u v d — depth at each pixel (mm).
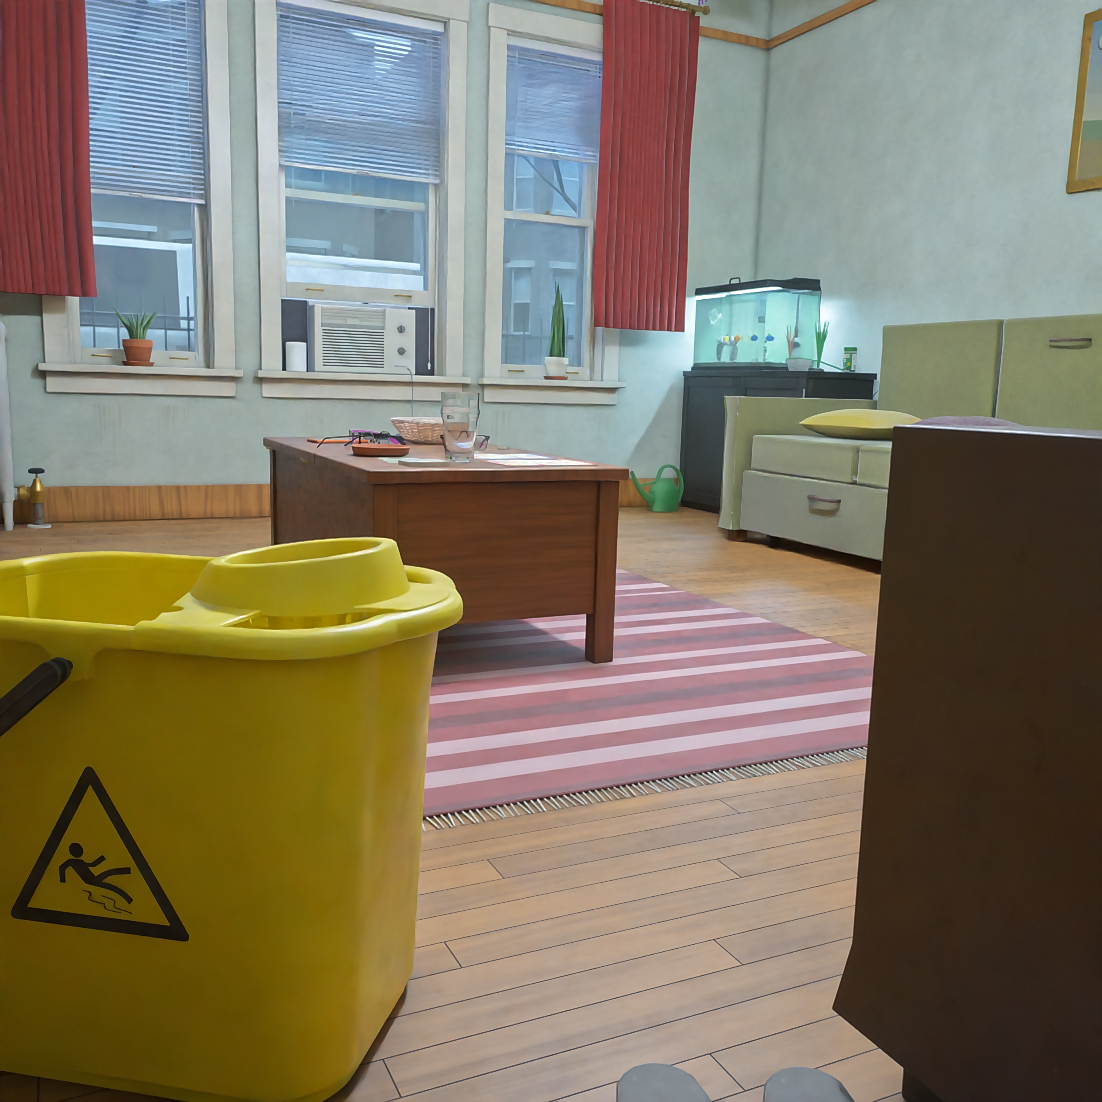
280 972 857
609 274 5052
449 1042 994
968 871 805
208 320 4528
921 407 4279
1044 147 3967
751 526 4237
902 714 853
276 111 4419
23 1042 916
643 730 1892
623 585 3271
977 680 790
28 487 4240
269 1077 875
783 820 1529
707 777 1689
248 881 841
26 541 3813
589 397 5272
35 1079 928
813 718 1992
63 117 3959
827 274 5088
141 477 4431
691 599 3085
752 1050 995
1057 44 3901
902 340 4364
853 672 2329
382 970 969
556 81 5011
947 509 809
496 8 4754
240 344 4520
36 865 878
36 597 1100
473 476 2124
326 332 4657
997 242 4177
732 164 5442
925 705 833
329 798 843
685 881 1331
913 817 850
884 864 879
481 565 2187
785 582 3438
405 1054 974
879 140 4739
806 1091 906
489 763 1706
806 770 1734
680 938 1193
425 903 1255
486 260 4923
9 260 3958
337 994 887
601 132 4949
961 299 4352
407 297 4907
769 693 2148
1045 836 735
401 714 906
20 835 877
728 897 1292
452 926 1204
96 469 4351
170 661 818
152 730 833
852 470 3736
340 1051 902
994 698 775
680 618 2825
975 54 4239
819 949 1179
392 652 878
